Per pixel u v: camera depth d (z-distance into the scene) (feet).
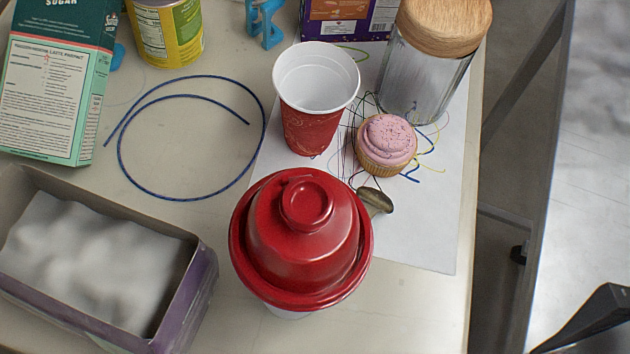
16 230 1.503
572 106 2.151
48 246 1.509
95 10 1.719
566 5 2.625
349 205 1.170
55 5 1.720
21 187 1.510
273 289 1.195
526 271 1.883
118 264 1.469
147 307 1.369
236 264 1.203
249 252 1.201
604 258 1.815
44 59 1.705
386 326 1.615
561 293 1.741
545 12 6.620
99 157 1.839
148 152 1.863
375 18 2.088
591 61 2.286
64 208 1.567
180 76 2.043
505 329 4.564
